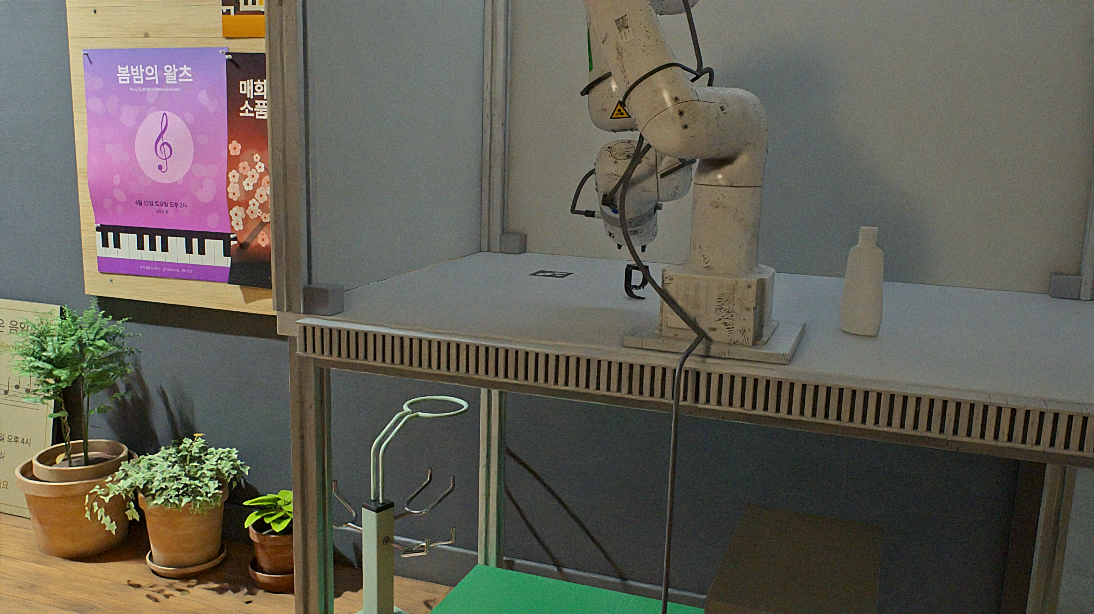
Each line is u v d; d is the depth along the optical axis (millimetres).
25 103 2588
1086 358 1144
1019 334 1266
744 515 1534
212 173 2382
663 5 1154
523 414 2245
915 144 1614
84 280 2627
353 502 2453
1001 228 1592
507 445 2274
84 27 2444
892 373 1049
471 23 1748
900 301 1479
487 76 1812
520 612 1805
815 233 1695
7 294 2733
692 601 2170
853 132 1645
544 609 1819
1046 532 1603
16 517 2708
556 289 1497
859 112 1636
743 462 2086
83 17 2439
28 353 2390
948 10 1562
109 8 2407
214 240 2420
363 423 2401
